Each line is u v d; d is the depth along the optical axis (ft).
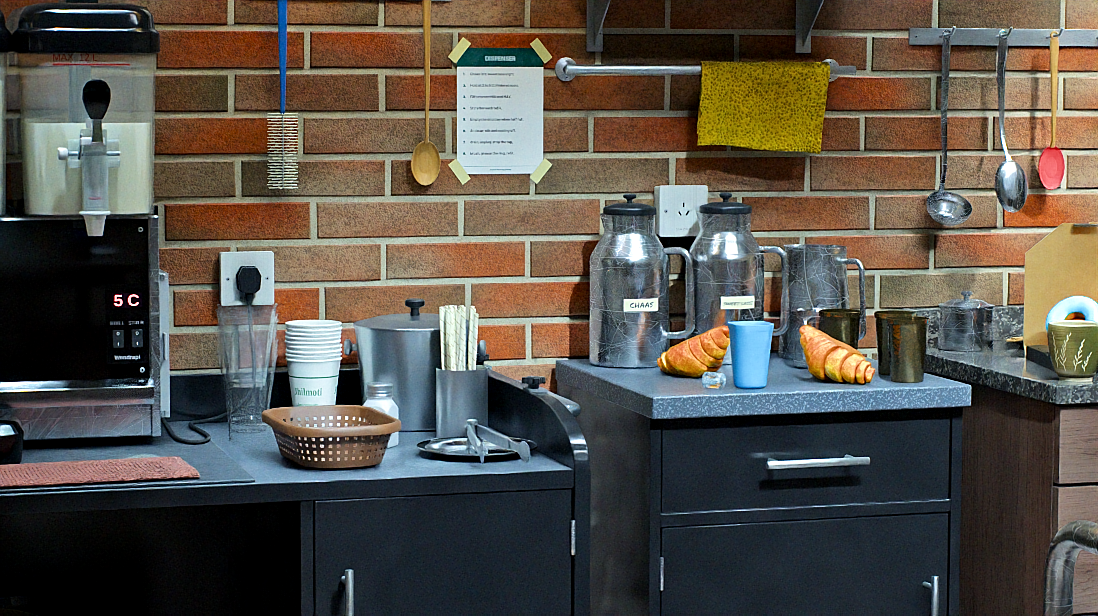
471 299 13.641
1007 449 12.983
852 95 14.189
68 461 11.417
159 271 12.227
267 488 11.125
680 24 13.848
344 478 11.274
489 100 13.561
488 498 11.442
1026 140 14.533
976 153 14.460
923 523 12.737
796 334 13.391
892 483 12.666
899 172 14.315
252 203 13.240
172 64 13.049
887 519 12.676
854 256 14.280
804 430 12.498
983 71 14.426
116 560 13.000
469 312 12.545
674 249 13.382
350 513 11.257
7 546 12.829
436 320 12.792
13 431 11.659
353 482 11.239
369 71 13.369
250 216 13.239
